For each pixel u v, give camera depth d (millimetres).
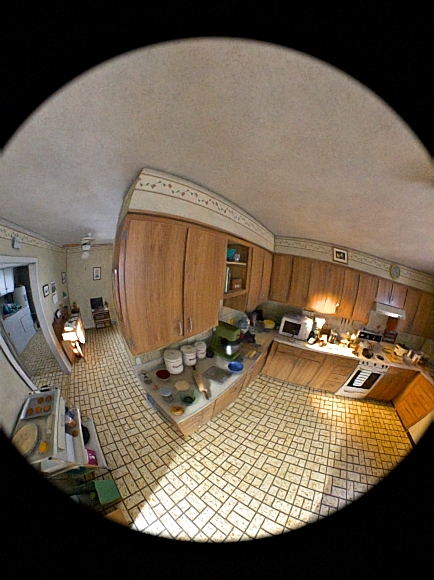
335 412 508
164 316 714
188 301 834
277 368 1713
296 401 1111
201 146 271
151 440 486
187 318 847
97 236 1573
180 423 530
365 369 516
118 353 1991
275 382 1710
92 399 627
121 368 1615
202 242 826
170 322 752
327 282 1391
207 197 747
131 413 787
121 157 209
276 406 1142
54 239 686
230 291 1275
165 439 565
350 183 162
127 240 471
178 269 734
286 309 2169
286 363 1611
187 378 970
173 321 769
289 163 280
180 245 708
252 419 984
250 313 2174
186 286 801
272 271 2009
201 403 693
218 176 547
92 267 2366
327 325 1589
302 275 1665
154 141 188
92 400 611
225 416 1089
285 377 1597
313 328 1681
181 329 775
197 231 775
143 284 588
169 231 633
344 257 1092
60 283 1246
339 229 703
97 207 597
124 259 496
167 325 738
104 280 2773
